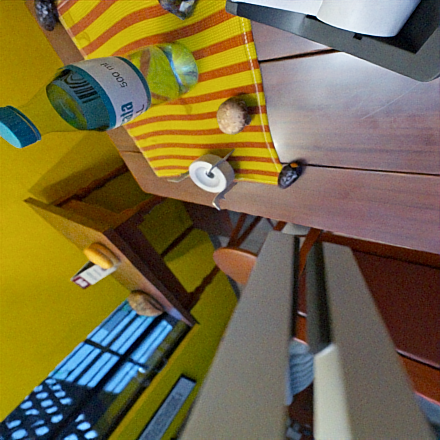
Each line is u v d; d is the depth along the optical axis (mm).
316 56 216
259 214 434
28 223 956
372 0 134
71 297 1199
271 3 163
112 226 702
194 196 501
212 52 259
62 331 1214
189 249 1892
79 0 293
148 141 437
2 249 913
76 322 1264
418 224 289
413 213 281
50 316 1141
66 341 1249
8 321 1001
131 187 1294
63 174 1007
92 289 1284
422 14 154
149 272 797
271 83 253
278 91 255
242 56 246
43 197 972
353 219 333
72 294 1199
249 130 309
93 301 1311
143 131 423
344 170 285
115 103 212
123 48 313
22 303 1025
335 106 238
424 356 427
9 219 903
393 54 153
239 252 859
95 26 310
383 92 211
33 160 909
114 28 298
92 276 911
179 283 1053
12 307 998
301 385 2067
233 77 267
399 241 322
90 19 305
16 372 1089
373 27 144
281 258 59
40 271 1046
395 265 555
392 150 242
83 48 348
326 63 216
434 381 404
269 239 64
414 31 158
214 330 2749
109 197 1207
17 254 957
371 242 621
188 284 2028
